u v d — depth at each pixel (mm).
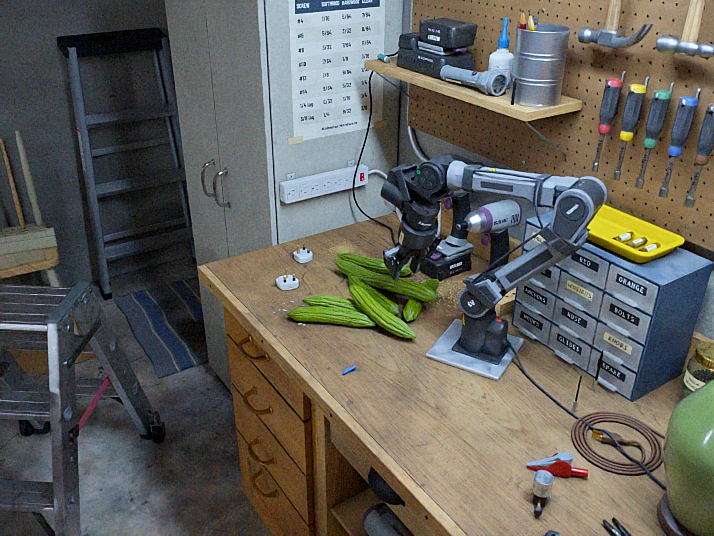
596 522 1001
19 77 2867
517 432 1170
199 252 2427
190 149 2213
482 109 1591
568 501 1036
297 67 1668
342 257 1678
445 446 1140
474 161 1701
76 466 1842
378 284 1527
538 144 1474
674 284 1143
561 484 1066
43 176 3087
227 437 2441
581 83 1338
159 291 3326
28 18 2796
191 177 2280
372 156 1913
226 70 1798
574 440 1146
